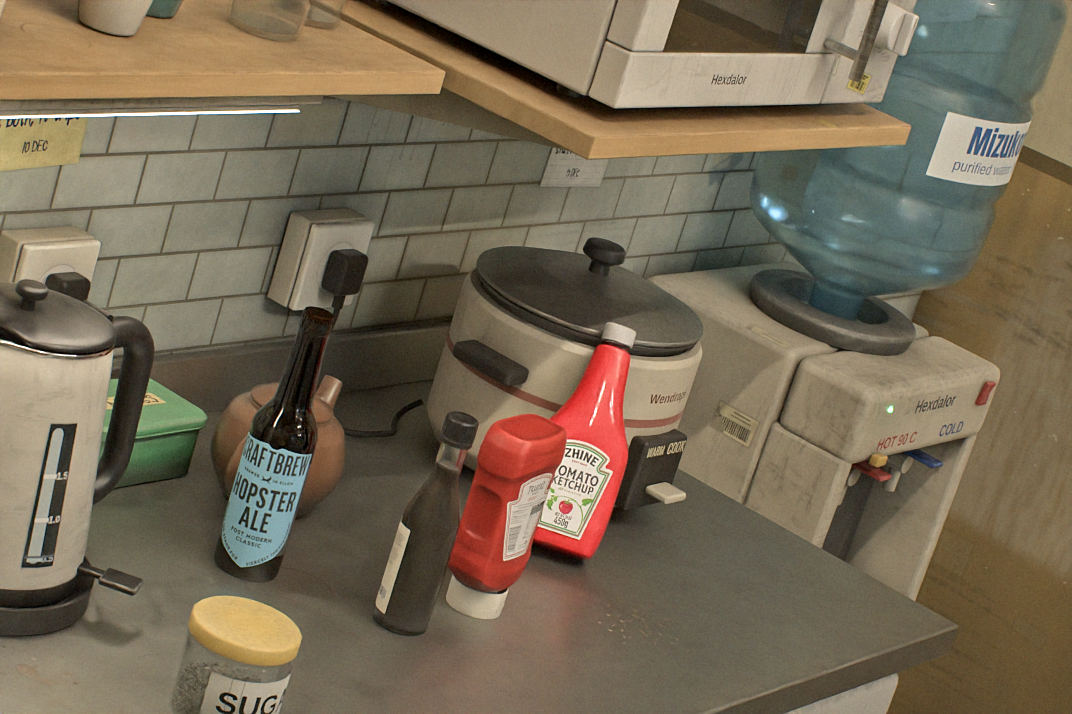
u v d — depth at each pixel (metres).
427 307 2.809
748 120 2.417
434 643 2.259
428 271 2.783
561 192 2.912
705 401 3.039
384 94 2.196
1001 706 3.680
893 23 2.493
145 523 2.306
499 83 2.263
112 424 2.173
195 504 2.373
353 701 2.118
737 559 2.637
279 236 2.571
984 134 2.932
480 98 2.255
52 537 2.048
